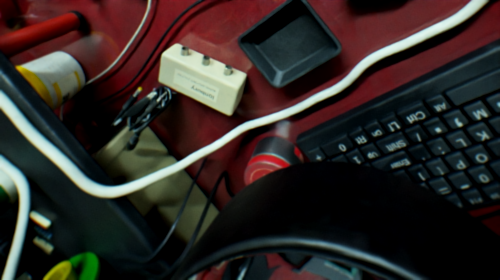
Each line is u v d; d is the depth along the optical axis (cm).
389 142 26.6
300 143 31.3
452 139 24.3
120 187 26.7
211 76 30.1
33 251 35.7
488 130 23.1
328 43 27.4
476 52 23.2
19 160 30.0
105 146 35.7
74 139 27.4
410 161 26.3
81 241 31.6
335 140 28.8
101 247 30.4
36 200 31.9
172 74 31.8
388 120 26.1
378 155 27.3
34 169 29.6
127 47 36.6
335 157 29.5
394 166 27.0
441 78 24.1
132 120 34.5
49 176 29.0
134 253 28.4
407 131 25.7
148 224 28.3
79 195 28.2
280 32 28.7
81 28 38.2
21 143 28.6
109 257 30.6
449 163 24.9
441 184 25.7
